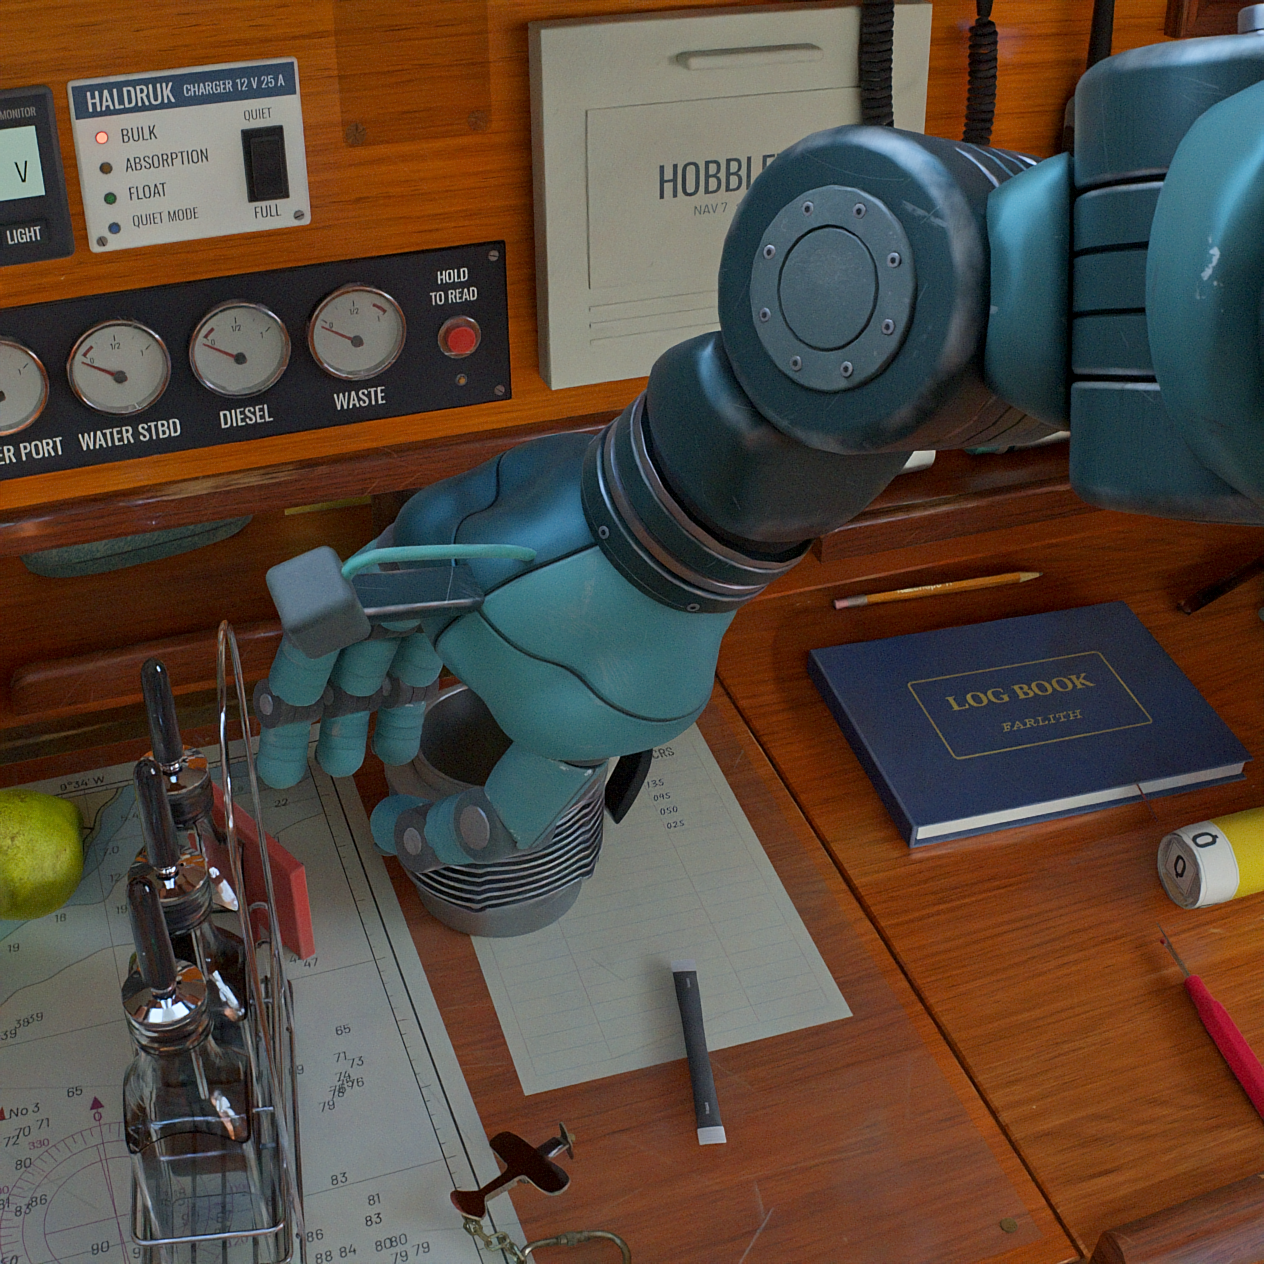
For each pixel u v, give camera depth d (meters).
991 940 0.855
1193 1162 0.747
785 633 1.054
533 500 0.442
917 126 0.855
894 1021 0.810
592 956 0.836
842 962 0.840
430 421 0.873
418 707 0.554
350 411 0.851
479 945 0.839
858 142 0.350
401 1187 0.724
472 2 0.774
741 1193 0.729
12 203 0.734
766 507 0.400
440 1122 0.753
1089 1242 0.713
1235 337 0.264
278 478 0.848
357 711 0.537
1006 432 0.382
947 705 0.977
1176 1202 0.730
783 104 0.822
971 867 0.896
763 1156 0.745
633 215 0.823
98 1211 0.704
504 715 0.448
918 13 0.824
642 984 0.823
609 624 0.435
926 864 0.897
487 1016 0.804
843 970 0.835
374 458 0.863
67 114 0.733
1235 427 0.270
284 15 0.746
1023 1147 0.753
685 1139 0.751
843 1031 0.804
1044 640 1.030
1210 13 0.901
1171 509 0.307
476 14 0.777
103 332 0.784
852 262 0.352
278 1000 0.760
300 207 0.787
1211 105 0.291
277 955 0.750
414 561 0.450
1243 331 0.264
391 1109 0.757
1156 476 0.307
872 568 1.113
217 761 0.938
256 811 0.695
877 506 1.173
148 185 0.756
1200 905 0.857
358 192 0.800
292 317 0.816
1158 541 1.154
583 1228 0.712
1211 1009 0.805
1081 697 0.988
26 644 1.014
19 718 0.960
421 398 0.862
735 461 0.385
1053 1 0.880
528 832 0.495
